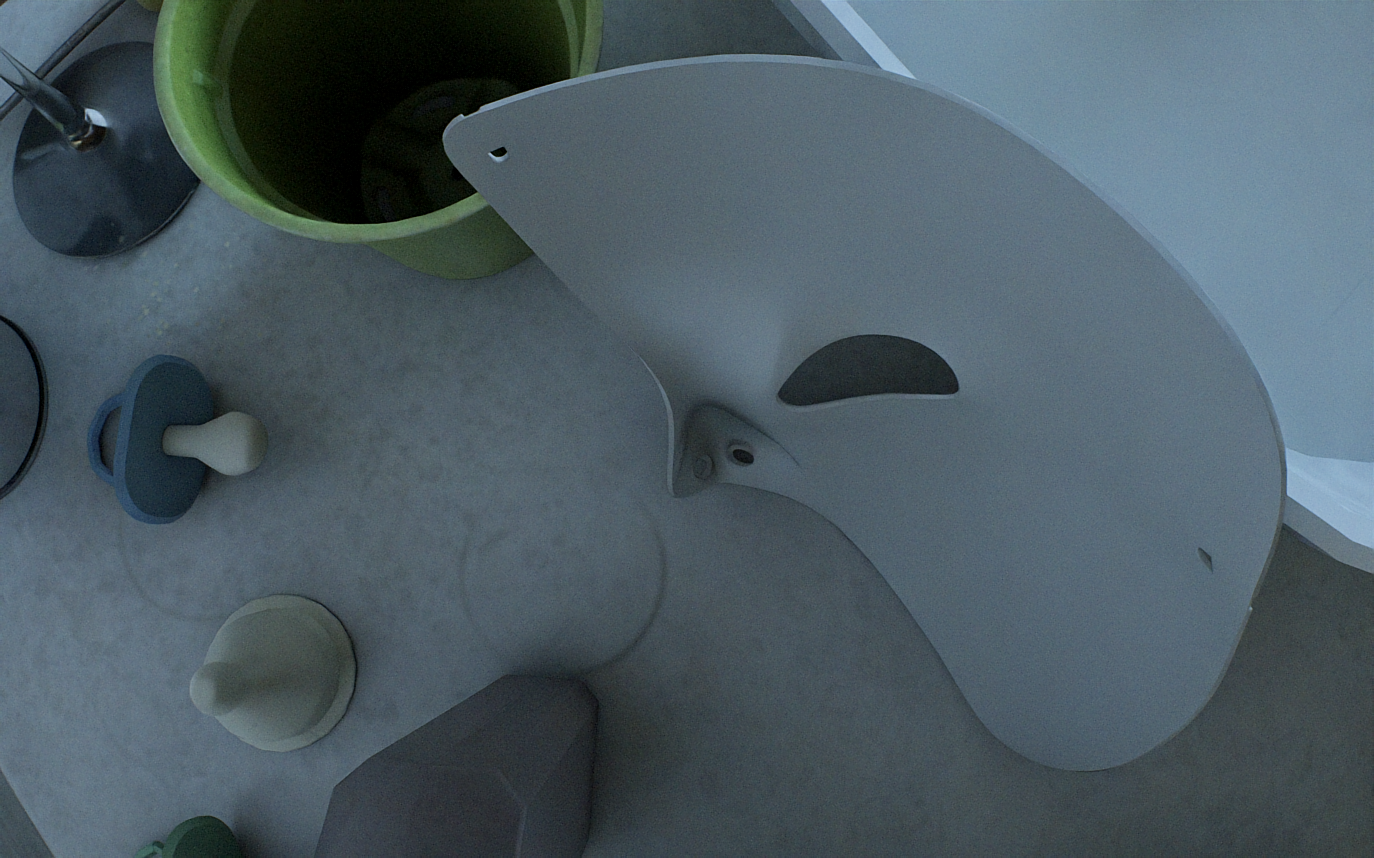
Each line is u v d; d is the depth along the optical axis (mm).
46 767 250
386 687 254
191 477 257
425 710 252
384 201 278
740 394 219
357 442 265
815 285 203
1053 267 158
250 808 248
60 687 254
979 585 236
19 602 258
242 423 240
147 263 276
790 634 255
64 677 254
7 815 426
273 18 224
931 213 176
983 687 242
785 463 252
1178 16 218
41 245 277
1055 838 244
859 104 161
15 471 261
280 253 276
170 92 193
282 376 269
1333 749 246
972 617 241
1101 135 213
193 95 201
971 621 241
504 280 273
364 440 266
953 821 246
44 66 279
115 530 262
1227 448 147
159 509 246
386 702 253
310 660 241
